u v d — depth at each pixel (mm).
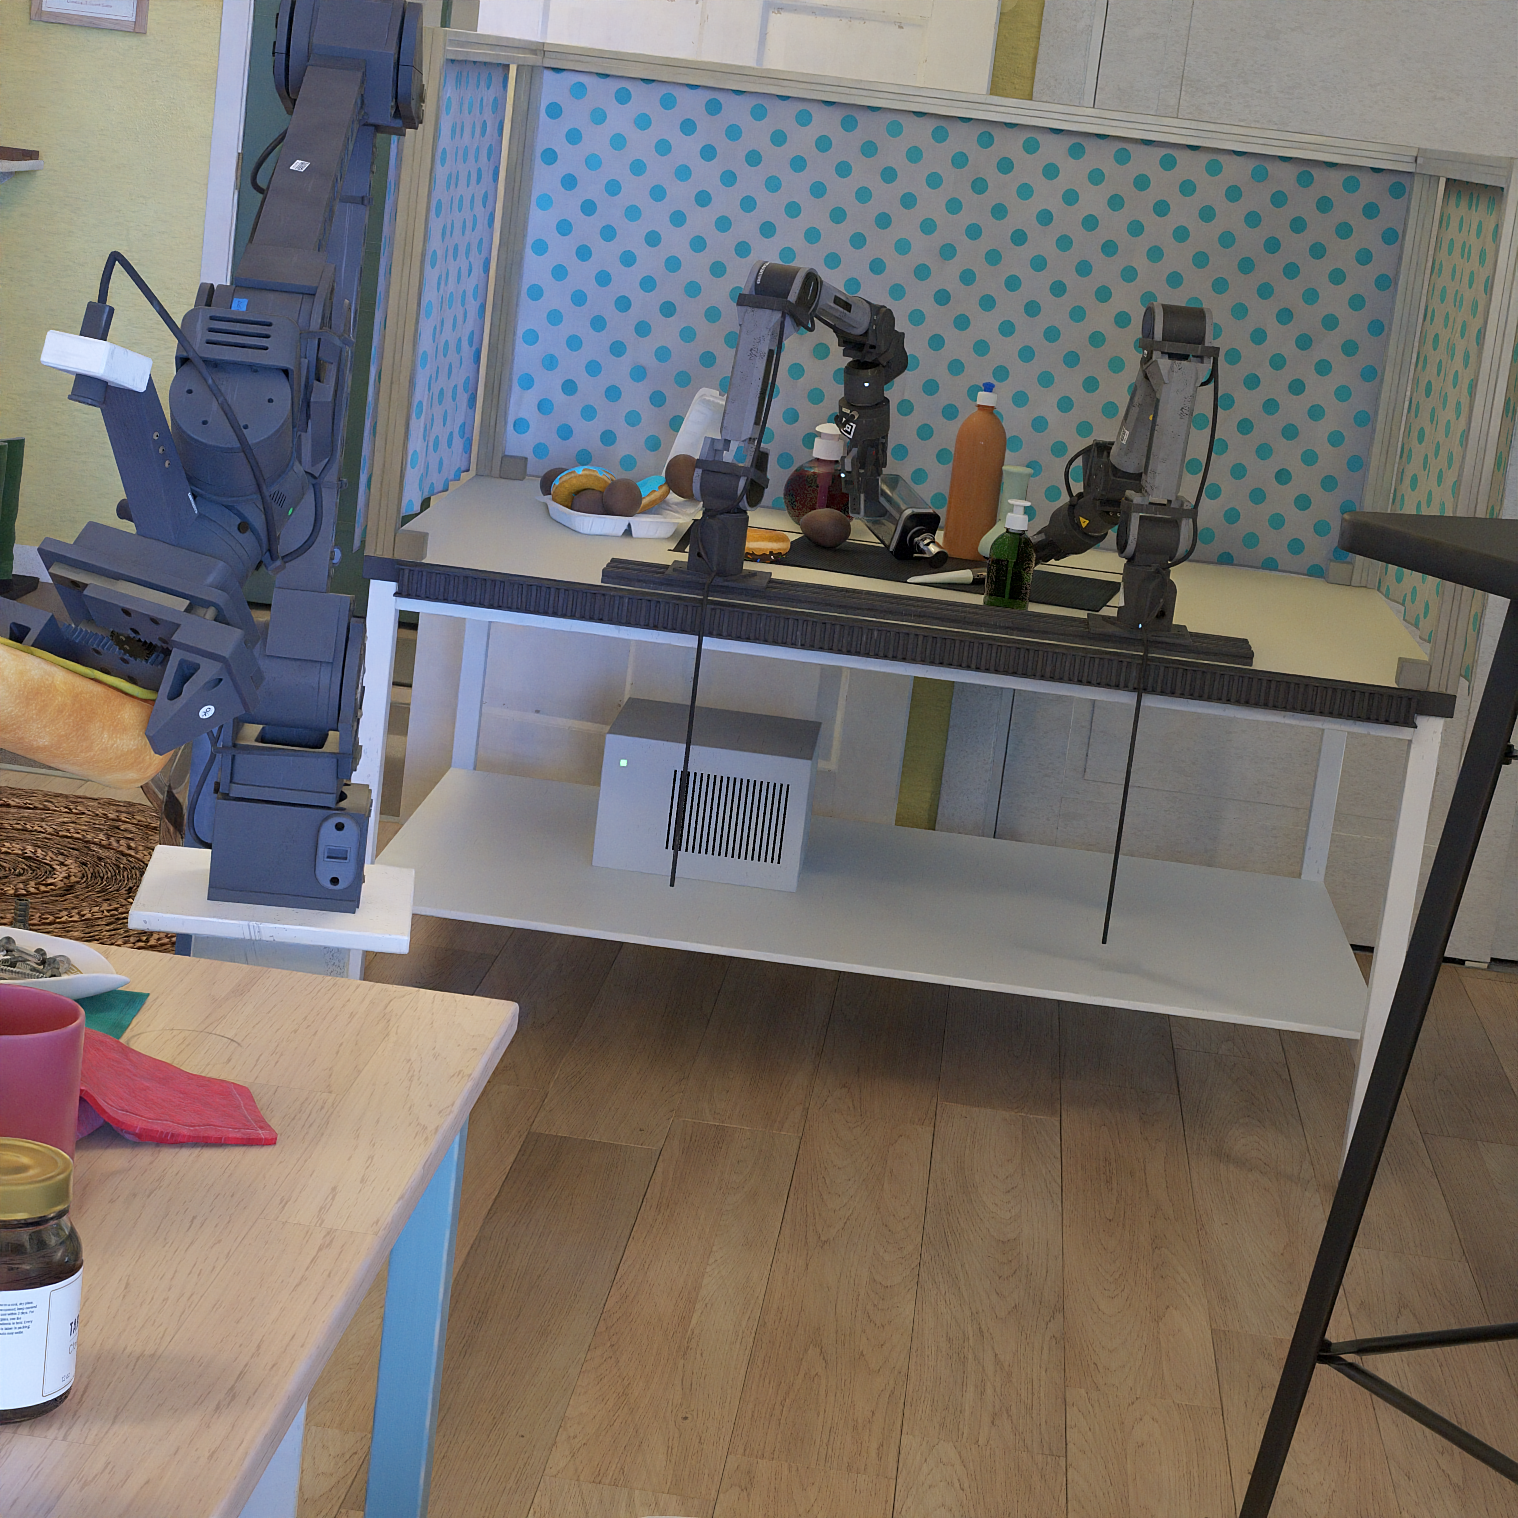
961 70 5541
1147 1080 5009
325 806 2111
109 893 5314
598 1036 4895
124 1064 1646
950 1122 4691
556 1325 3768
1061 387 5381
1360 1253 4343
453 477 5310
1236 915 5136
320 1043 1798
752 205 5362
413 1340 1913
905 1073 4896
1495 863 5911
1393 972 4491
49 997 1504
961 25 5528
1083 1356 3866
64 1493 1223
